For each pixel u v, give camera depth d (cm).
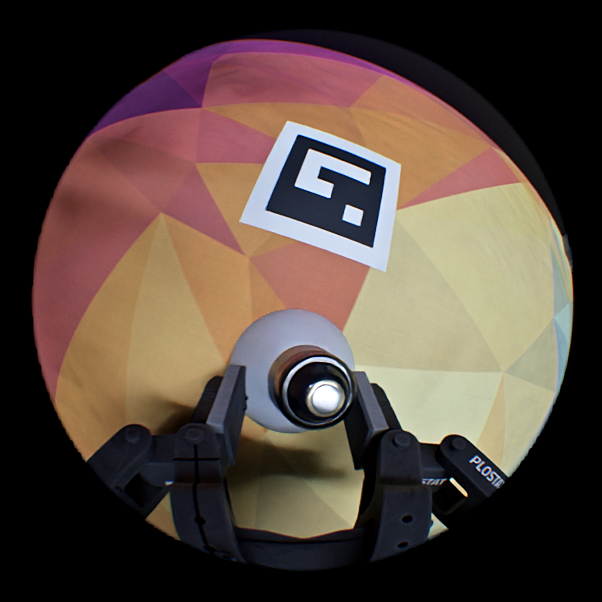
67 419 8.9
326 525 11.5
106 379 10.5
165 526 9.1
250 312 12.6
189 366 11.6
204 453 5.5
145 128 12.7
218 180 13.2
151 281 11.8
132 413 10.6
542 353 17.5
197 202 12.8
